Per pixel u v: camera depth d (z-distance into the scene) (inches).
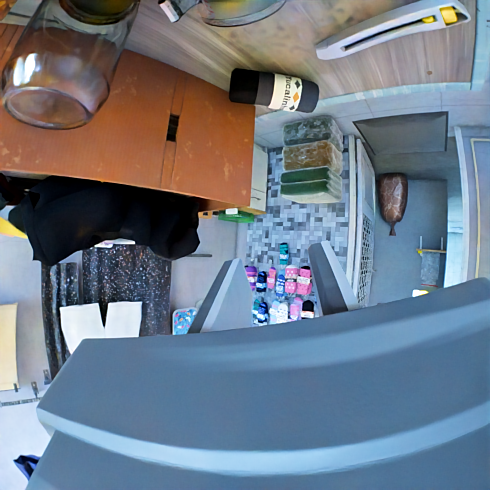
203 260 81.55
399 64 7.87
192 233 16.01
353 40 6.72
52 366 44.00
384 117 49.76
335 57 8.09
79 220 9.49
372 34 6.40
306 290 69.95
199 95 11.36
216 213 78.19
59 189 8.99
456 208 121.10
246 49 8.92
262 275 80.50
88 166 8.28
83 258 50.75
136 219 11.29
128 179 9.51
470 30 4.11
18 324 40.01
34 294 43.28
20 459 24.08
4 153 5.85
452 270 225.07
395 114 47.18
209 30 7.69
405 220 93.60
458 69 6.48
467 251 43.37
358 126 57.14
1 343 33.98
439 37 5.30
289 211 77.81
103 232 10.99
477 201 40.97
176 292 74.20
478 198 40.63
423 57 6.81
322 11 6.07
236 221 87.89
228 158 13.04
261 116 15.45
